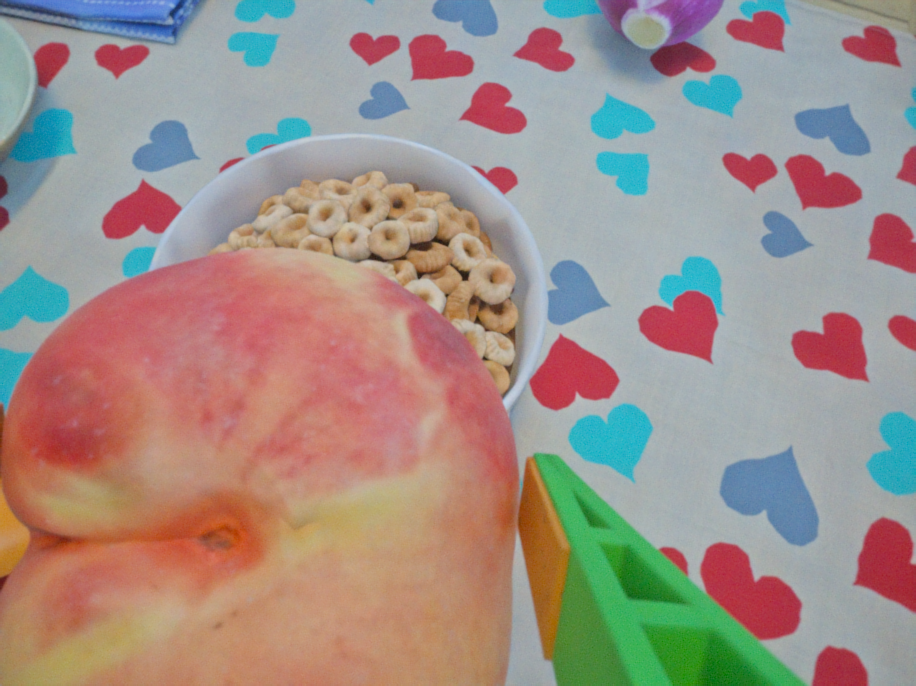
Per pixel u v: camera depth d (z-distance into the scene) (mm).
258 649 74
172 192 321
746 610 248
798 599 250
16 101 320
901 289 315
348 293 93
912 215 335
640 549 72
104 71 355
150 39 367
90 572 80
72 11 358
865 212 335
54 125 337
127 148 332
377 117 348
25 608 80
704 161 345
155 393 79
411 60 368
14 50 323
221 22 375
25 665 78
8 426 85
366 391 83
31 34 365
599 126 352
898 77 380
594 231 322
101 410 78
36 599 80
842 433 281
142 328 84
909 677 240
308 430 80
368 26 379
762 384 290
